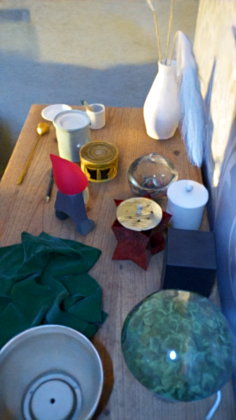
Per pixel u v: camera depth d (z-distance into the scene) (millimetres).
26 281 734
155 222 755
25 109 1655
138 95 1582
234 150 780
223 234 843
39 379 643
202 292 668
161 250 839
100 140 1128
